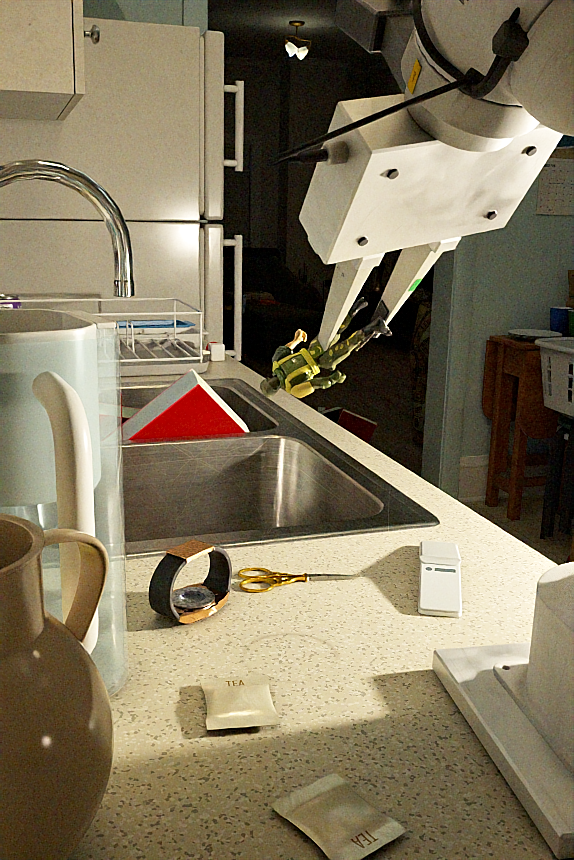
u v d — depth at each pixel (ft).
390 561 2.539
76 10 4.901
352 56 27.464
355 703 1.796
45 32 4.872
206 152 7.053
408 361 23.828
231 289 26.290
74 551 1.468
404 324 26.157
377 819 1.424
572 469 10.081
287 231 29.234
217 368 5.583
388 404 18.365
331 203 1.493
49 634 1.217
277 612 2.198
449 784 1.543
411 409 17.944
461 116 1.314
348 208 1.452
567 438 10.178
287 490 3.919
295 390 1.976
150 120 6.840
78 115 6.656
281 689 1.842
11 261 6.757
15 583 1.123
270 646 2.025
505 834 1.419
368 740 1.669
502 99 1.276
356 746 1.649
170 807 1.466
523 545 2.685
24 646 1.155
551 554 10.360
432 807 1.481
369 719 1.739
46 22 4.861
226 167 29.101
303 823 1.409
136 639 2.042
